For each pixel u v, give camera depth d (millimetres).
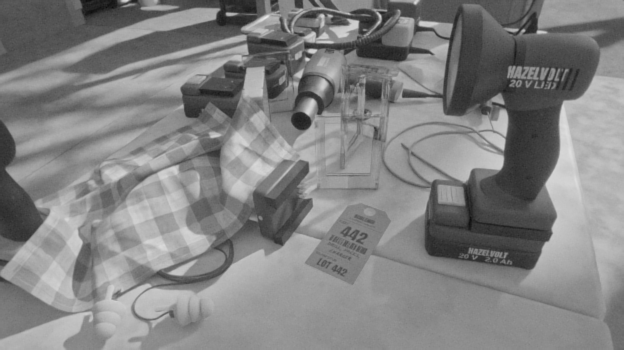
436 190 415
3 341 358
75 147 2051
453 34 343
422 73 781
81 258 423
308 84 642
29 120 2340
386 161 562
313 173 548
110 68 2980
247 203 443
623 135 1885
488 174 404
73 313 381
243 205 445
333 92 667
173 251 427
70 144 2079
